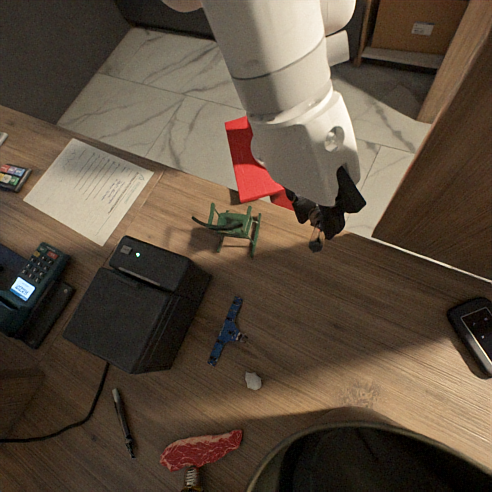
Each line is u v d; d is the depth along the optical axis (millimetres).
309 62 200
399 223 416
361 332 487
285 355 498
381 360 467
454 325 454
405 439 330
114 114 1884
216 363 516
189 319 529
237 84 221
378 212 1316
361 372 467
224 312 544
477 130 201
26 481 511
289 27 181
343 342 487
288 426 461
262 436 464
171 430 493
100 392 536
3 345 613
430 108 1342
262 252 570
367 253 530
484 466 176
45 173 764
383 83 1552
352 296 509
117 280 450
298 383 479
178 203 649
